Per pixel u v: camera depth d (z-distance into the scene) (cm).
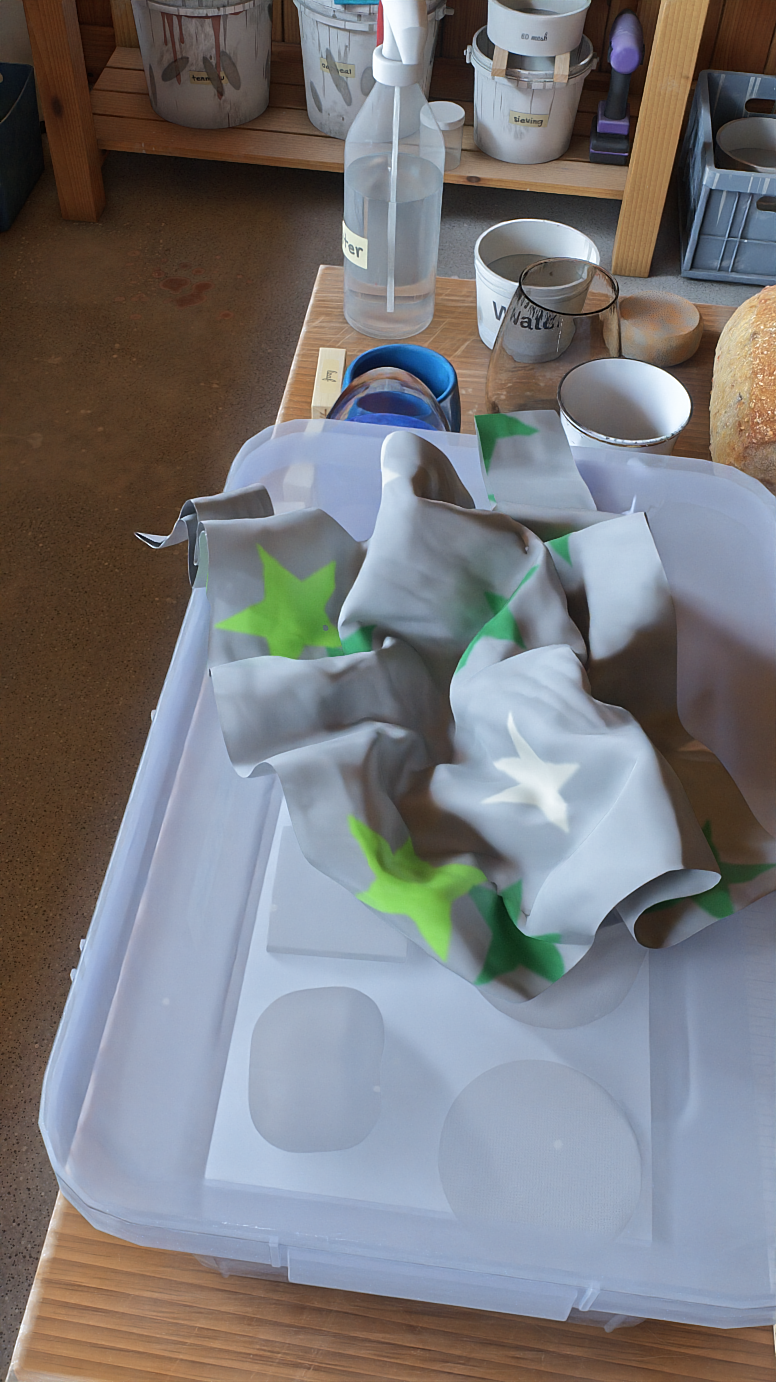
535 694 44.6
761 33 253.0
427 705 51.0
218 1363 51.7
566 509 53.8
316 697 48.3
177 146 235.2
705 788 48.5
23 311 222.4
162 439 202.0
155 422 204.6
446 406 77.5
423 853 45.4
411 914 42.8
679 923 43.9
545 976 44.0
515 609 49.1
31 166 244.6
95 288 227.6
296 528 53.4
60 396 207.9
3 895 148.9
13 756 161.7
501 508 53.9
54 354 214.9
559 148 235.7
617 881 39.6
